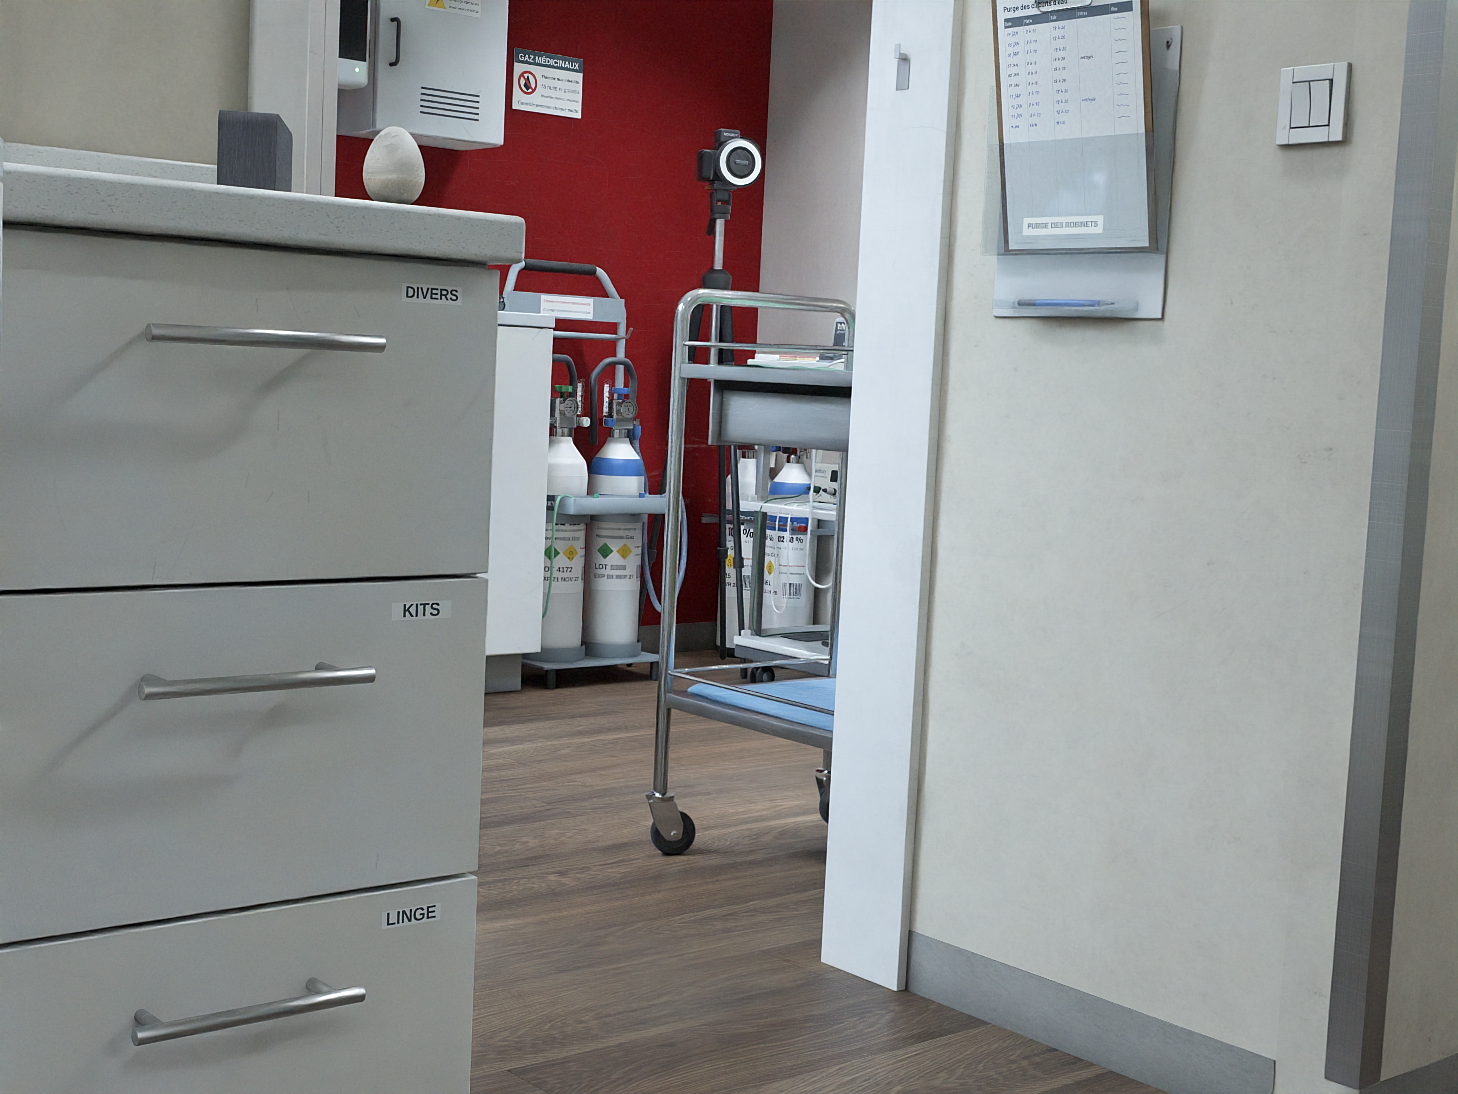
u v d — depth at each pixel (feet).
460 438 4.650
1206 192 6.945
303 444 4.384
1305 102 6.585
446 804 4.732
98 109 5.618
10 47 5.439
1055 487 7.520
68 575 4.064
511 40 15.780
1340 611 6.563
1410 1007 6.723
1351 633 6.533
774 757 13.005
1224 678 6.933
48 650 4.053
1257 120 6.773
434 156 15.431
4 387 3.938
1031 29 7.337
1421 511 6.427
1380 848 6.479
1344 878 6.570
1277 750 6.769
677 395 10.016
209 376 4.221
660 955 8.525
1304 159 6.631
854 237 16.769
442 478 4.629
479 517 4.708
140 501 4.149
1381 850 6.484
